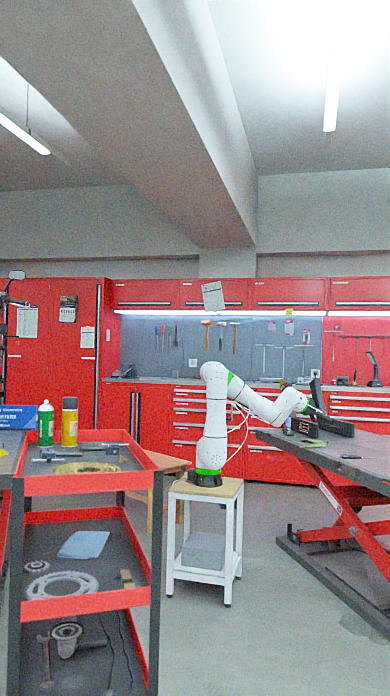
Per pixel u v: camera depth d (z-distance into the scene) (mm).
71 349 5084
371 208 4674
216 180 3050
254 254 4915
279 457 4562
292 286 4741
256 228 4909
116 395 4961
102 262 5537
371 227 4671
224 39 2804
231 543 2358
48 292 5158
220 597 2462
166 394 4835
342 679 1861
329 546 3105
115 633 1788
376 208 4663
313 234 4799
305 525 3532
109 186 5325
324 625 2230
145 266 5413
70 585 1495
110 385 5161
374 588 2598
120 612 1932
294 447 2831
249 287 4841
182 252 5116
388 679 1868
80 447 1840
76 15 1575
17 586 1289
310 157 4448
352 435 3095
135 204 5250
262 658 1977
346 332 4871
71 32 1660
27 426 3299
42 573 1570
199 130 2403
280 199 4882
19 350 5230
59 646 1624
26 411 3299
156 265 5382
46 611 1315
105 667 1595
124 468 1618
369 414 4378
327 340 4913
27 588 1457
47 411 1931
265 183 4920
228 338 5154
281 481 4554
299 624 2233
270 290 4791
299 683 1832
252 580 2655
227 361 5153
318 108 3562
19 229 5583
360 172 4703
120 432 2120
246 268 4932
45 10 1555
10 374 5251
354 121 3745
